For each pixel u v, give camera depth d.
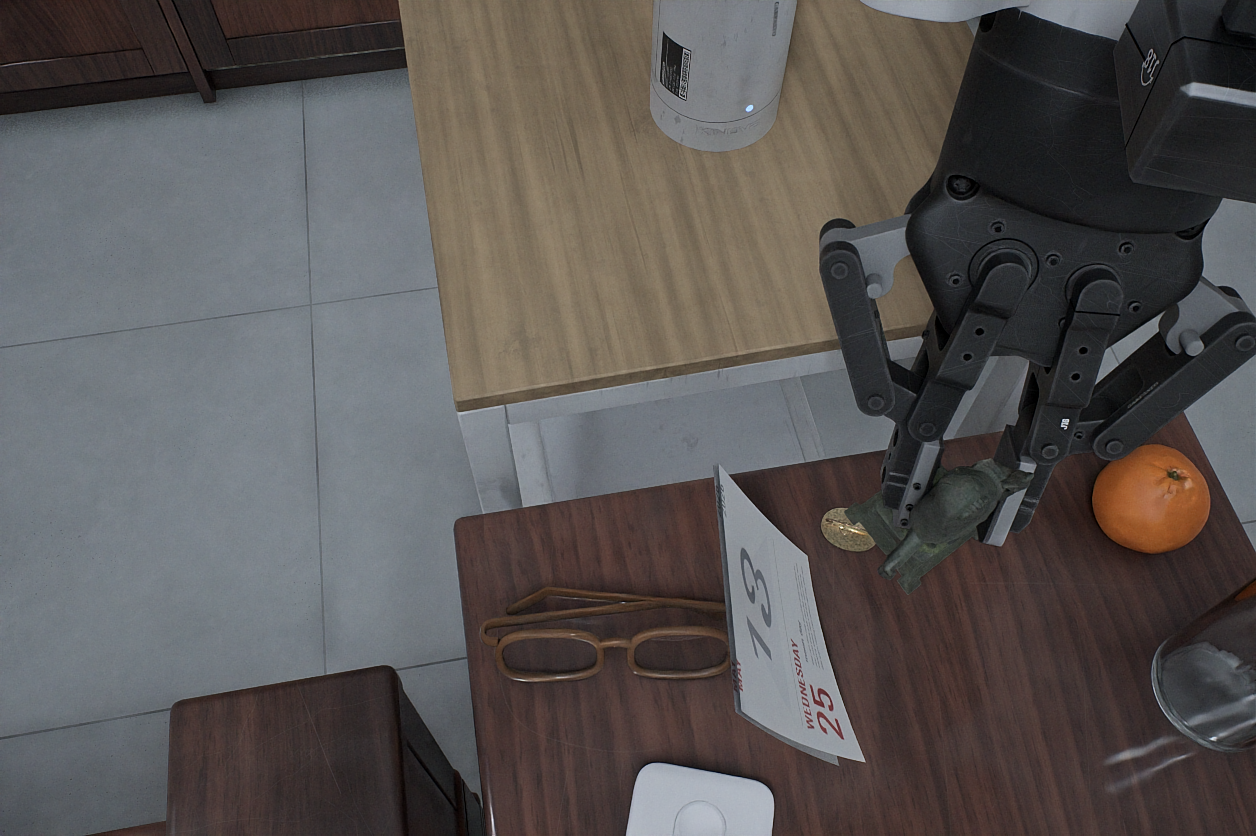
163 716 1.324
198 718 0.555
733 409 1.267
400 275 1.673
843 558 0.582
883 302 0.674
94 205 1.738
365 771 0.542
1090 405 0.341
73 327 1.617
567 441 1.242
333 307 1.641
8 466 1.497
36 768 1.291
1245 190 0.197
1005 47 0.268
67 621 1.384
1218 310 0.310
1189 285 0.301
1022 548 0.587
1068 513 0.598
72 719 1.321
